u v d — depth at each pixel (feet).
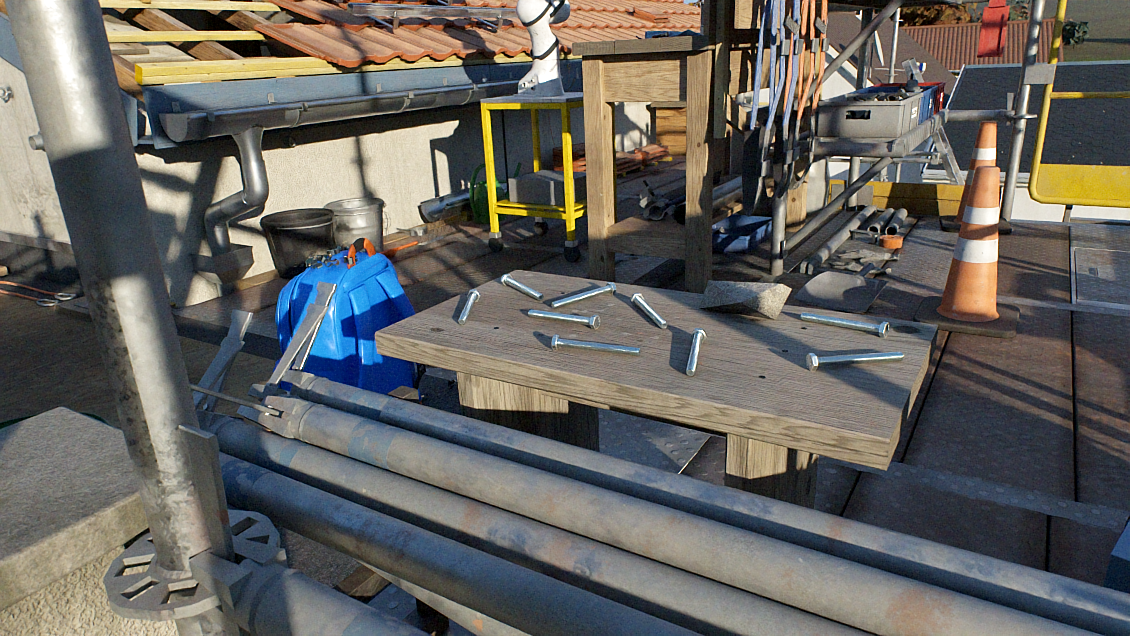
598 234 8.603
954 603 1.745
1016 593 1.943
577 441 4.271
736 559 1.978
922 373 2.990
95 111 1.463
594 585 2.093
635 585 2.034
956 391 5.948
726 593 1.950
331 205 11.102
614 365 3.048
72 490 2.017
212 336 8.028
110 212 1.518
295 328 4.794
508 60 13.144
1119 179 10.390
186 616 1.704
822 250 9.549
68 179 1.482
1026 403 5.701
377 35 11.445
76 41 1.418
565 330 3.460
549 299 3.909
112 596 1.740
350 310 4.909
